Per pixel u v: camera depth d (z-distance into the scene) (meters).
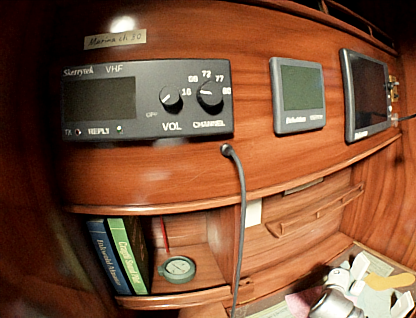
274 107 0.249
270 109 0.258
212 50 0.239
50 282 0.088
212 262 0.394
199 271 0.359
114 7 0.208
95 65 0.184
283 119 0.245
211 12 0.240
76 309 0.097
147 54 0.220
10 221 0.078
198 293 0.256
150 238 0.453
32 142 0.147
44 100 0.179
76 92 0.177
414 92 0.346
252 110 0.251
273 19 0.264
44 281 0.080
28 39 0.132
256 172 0.253
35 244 0.100
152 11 0.220
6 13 0.084
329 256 0.504
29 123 0.144
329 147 0.291
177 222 0.474
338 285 0.201
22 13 0.110
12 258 0.057
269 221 0.541
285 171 0.265
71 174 0.193
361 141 0.323
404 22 0.331
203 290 0.266
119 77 0.190
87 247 0.216
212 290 0.264
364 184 0.566
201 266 0.379
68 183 0.191
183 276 0.313
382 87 0.323
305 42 0.279
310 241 0.606
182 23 0.230
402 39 0.362
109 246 0.242
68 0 0.179
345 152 0.305
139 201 0.214
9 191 0.091
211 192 0.237
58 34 0.188
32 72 0.149
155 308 0.227
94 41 0.202
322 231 0.624
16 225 0.084
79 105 0.178
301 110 0.253
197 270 0.363
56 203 0.172
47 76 0.185
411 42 0.325
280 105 0.244
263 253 0.545
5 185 0.088
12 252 0.061
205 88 0.193
